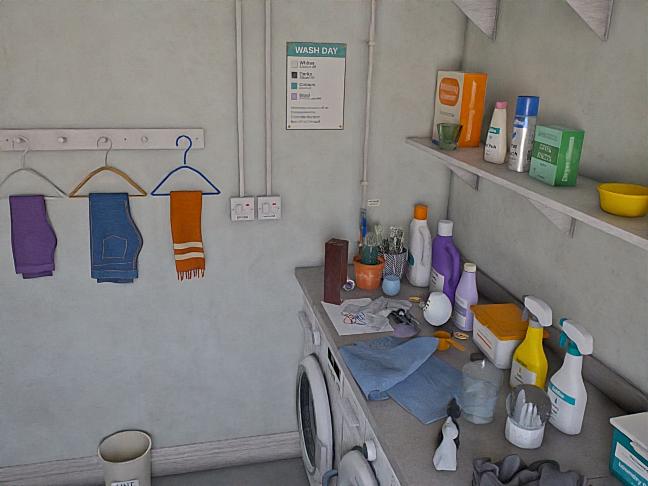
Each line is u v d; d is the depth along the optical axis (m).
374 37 2.100
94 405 2.310
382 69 2.144
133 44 1.925
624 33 1.399
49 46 1.870
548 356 1.691
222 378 2.404
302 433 2.279
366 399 1.459
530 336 1.451
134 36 1.918
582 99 1.556
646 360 1.382
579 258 1.600
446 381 1.535
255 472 2.504
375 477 1.484
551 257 1.723
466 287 1.793
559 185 1.441
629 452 1.163
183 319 2.280
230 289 2.285
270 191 2.179
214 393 2.418
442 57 2.182
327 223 2.290
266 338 2.392
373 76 2.145
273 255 2.281
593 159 1.526
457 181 2.291
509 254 1.947
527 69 1.794
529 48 1.779
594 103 1.512
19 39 1.845
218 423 2.469
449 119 2.006
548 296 1.747
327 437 1.926
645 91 1.344
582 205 1.267
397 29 2.110
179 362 2.336
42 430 2.293
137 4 1.890
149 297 2.219
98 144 1.985
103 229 2.033
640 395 1.386
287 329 2.401
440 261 1.950
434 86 2.211
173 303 2.249
